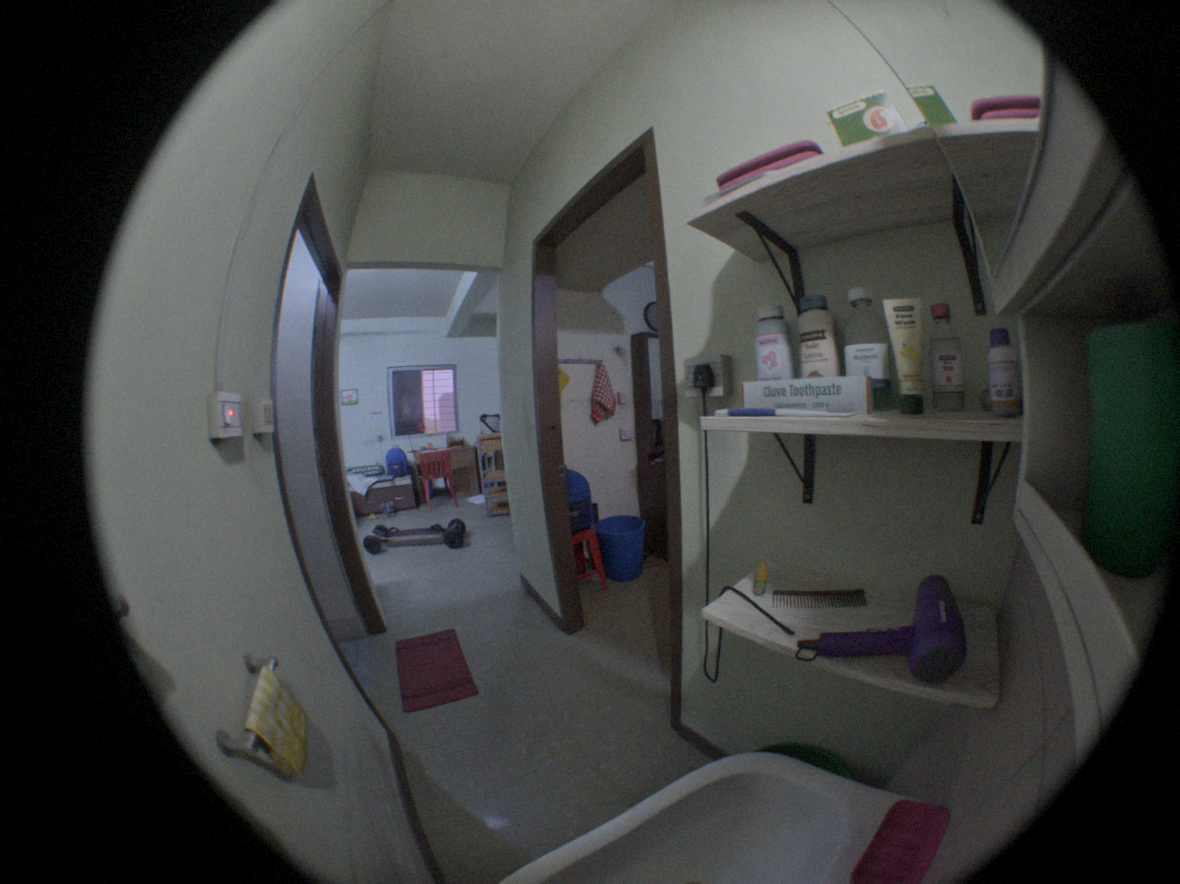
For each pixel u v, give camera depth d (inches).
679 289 28.64
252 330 14.06
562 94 40.75
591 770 27.23
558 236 52.35
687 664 31.97
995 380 7.38
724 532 27.16
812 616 15.46
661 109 26.39
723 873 4.32
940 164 6.56
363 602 47.65
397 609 60.37
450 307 158.24
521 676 46.44
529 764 27.04
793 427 13.21
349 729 14.07
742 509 25.55
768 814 7.48
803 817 6.17
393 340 157.17
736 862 4.91
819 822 5.28
